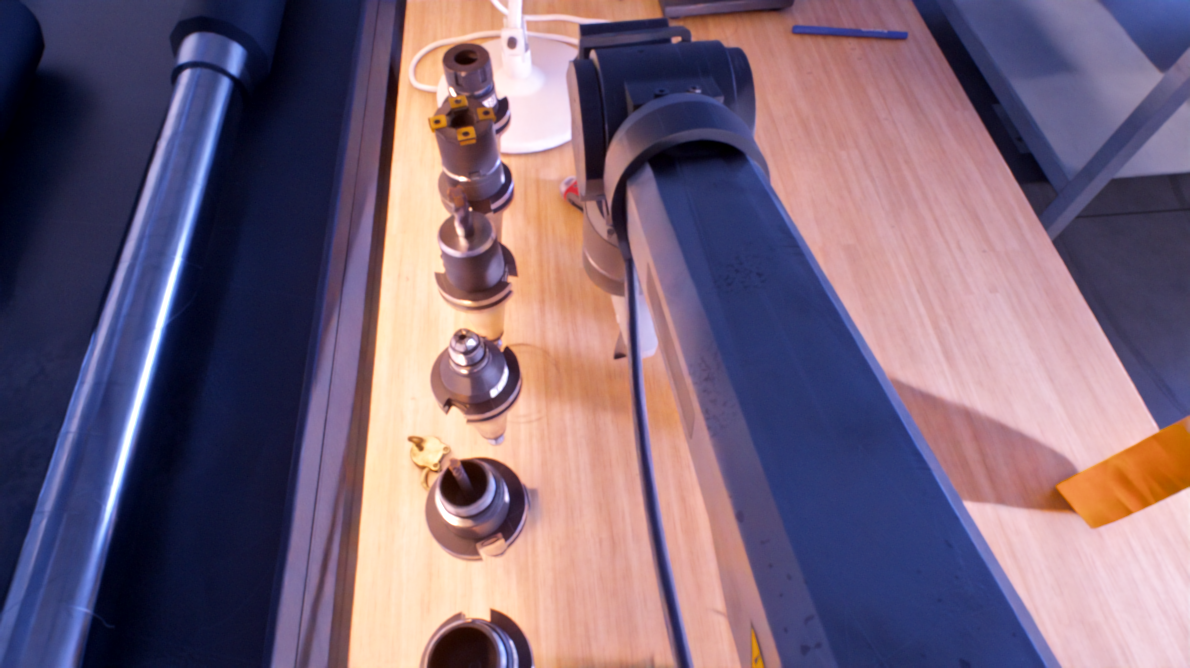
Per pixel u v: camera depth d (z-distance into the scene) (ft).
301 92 0.806
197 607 0.502
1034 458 1.835
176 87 0.689
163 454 0.565
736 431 0.470
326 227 0.646
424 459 1.802
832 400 0.479
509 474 1.358
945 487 0.432
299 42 0.856
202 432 0.576
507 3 2.935
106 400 0.507
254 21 0.754
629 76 0.819
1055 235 5.756
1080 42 6.259
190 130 0.656
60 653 0.426
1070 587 1.659
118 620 0.497
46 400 0.592
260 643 0.489
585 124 0.826
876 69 2.699
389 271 2.171
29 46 0.771
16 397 0.593
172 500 0.544
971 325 2.061
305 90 0.808
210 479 0.554
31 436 0.574
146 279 0.565
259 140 0.763
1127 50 6.197
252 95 0.803
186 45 0.712
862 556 0.394
